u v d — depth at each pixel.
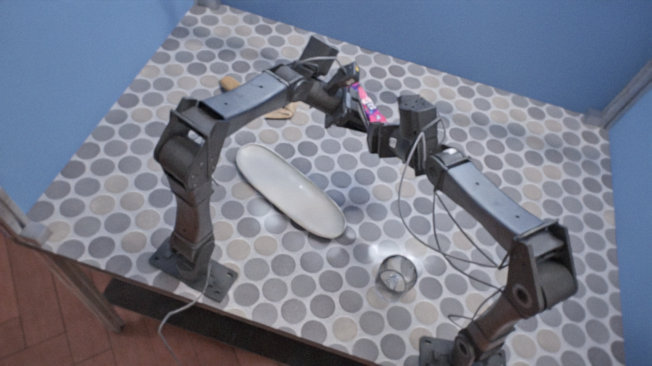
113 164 1.155
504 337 0.854
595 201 1.287
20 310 1.674
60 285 1.739
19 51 0.891
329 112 0.978
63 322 1.670
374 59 1.491
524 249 0.650
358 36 1.484
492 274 1.122
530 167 1.325
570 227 1.228
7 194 0.923
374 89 1.417
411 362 0.984
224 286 1.011
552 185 1.298
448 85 1.468
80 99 1.112
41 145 1.031
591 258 1.183
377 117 1.317
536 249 0.665
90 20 1.059
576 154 1.375
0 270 1.742
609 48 1.277
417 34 1.415
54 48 0.977
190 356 1.661
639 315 1.047
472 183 0.765
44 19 0.926
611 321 1.095
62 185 1.106
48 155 1.064
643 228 1.129
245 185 1.170
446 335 1.025
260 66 1.408
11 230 0.974
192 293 1.004
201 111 0.731
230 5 1.535
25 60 0.912
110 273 1.020
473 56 1.420
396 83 1.443
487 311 0.809
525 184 1.288
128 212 1.089
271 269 1.057
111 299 1.509
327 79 1.414
